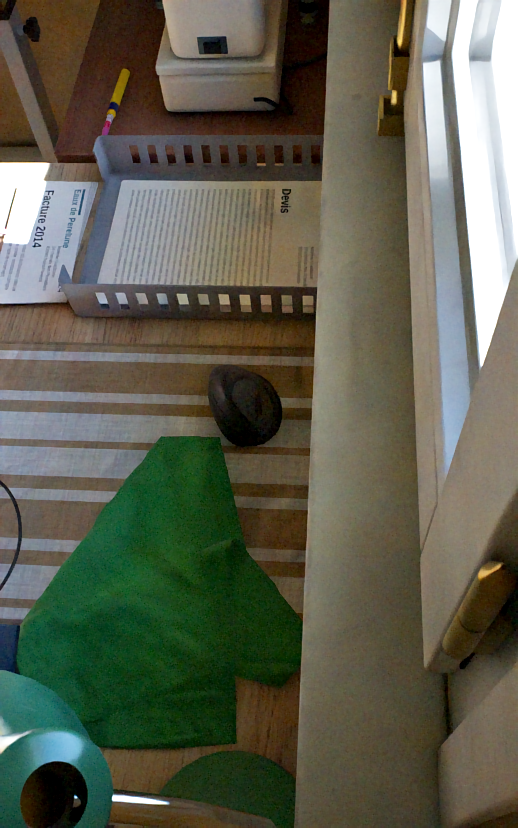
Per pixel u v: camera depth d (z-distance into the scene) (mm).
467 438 283
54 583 747
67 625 726
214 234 988
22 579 772
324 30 1246
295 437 838
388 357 536
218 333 918
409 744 408
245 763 659
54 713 365
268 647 718
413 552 462
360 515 476
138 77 1211
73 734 286
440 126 484
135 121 1157
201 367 893
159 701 702
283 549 772
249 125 1137
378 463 494
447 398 383
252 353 899
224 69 1081
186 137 1007
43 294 955
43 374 900
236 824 324
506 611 294
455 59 507
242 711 696
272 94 1111
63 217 1022
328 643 437
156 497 801
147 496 801
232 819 321
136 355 907
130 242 989
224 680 703
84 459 839
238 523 787
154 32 1270
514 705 243
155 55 1238
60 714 372
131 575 752
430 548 374
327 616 445
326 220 606
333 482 489
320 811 394
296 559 766
